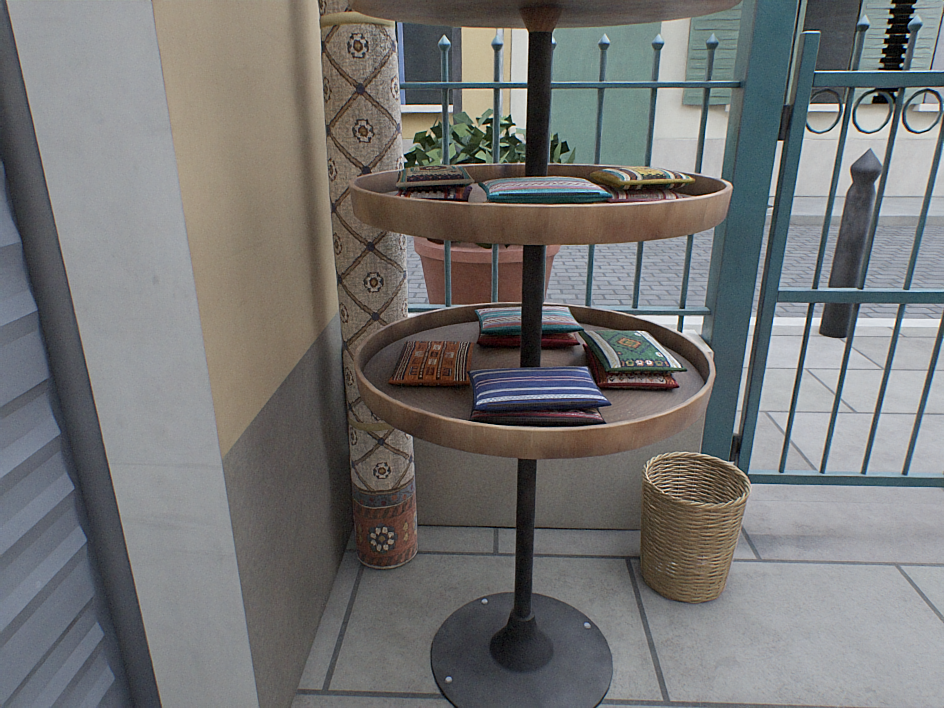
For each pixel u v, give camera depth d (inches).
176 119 28.48
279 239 42.02
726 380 59.76
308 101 47.97
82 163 28.71
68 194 29.21
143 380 32.24
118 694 40.99
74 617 35.53
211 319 32.20
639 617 53.46
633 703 45.81
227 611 37.02
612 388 38.93
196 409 32.67
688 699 46.11
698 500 59.27
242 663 38.32
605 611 54.10
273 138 40.68
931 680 47.57
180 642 37.95
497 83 52.79
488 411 33.66
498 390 34.35
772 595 55.81
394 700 46.09
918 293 57.40
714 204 31.53
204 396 32.40
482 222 28.82
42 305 33.36
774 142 52.56
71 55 27.20
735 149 53.05
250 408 37.44
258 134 38.15
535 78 35.33
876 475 63.85
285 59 42.75
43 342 33.83
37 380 31.93
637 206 28.62
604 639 50.94
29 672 32.48
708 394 36.36
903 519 65.91
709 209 31.31
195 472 33.94
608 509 63.47
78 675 36.29
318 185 50.89
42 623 33.02
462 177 35.48
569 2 32.29
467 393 38.31
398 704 45.78
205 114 31.27
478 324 50.22
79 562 35.88
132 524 35.23
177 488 34.32
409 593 56.14
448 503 63.97
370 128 46.13
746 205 54.34
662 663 49.07
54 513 33.61
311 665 48.98
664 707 45.50
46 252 32.39
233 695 39.22
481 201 38.32
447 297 59.50
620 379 38.47
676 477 61.96
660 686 47.14
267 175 39.71
